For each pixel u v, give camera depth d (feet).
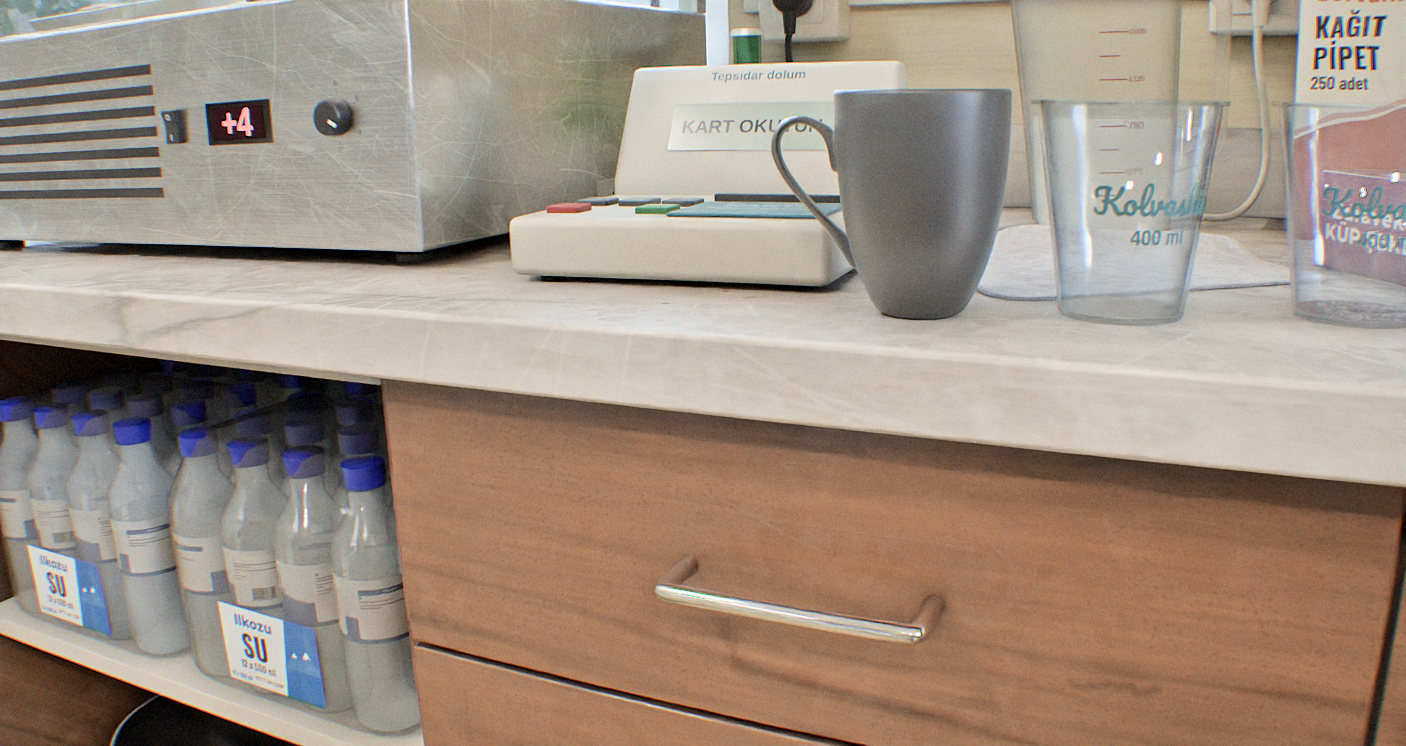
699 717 1.955
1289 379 1.336
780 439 1.754
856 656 1.785
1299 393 1.326
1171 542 1.520
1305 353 1.460
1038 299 1.870
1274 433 1.350
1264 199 3.001
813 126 1.743
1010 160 3.295
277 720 2.765
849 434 1.700
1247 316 1.708
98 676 3.798
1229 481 1.466
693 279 2.052
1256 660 1.501
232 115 2.532
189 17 2.531
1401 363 1.392
